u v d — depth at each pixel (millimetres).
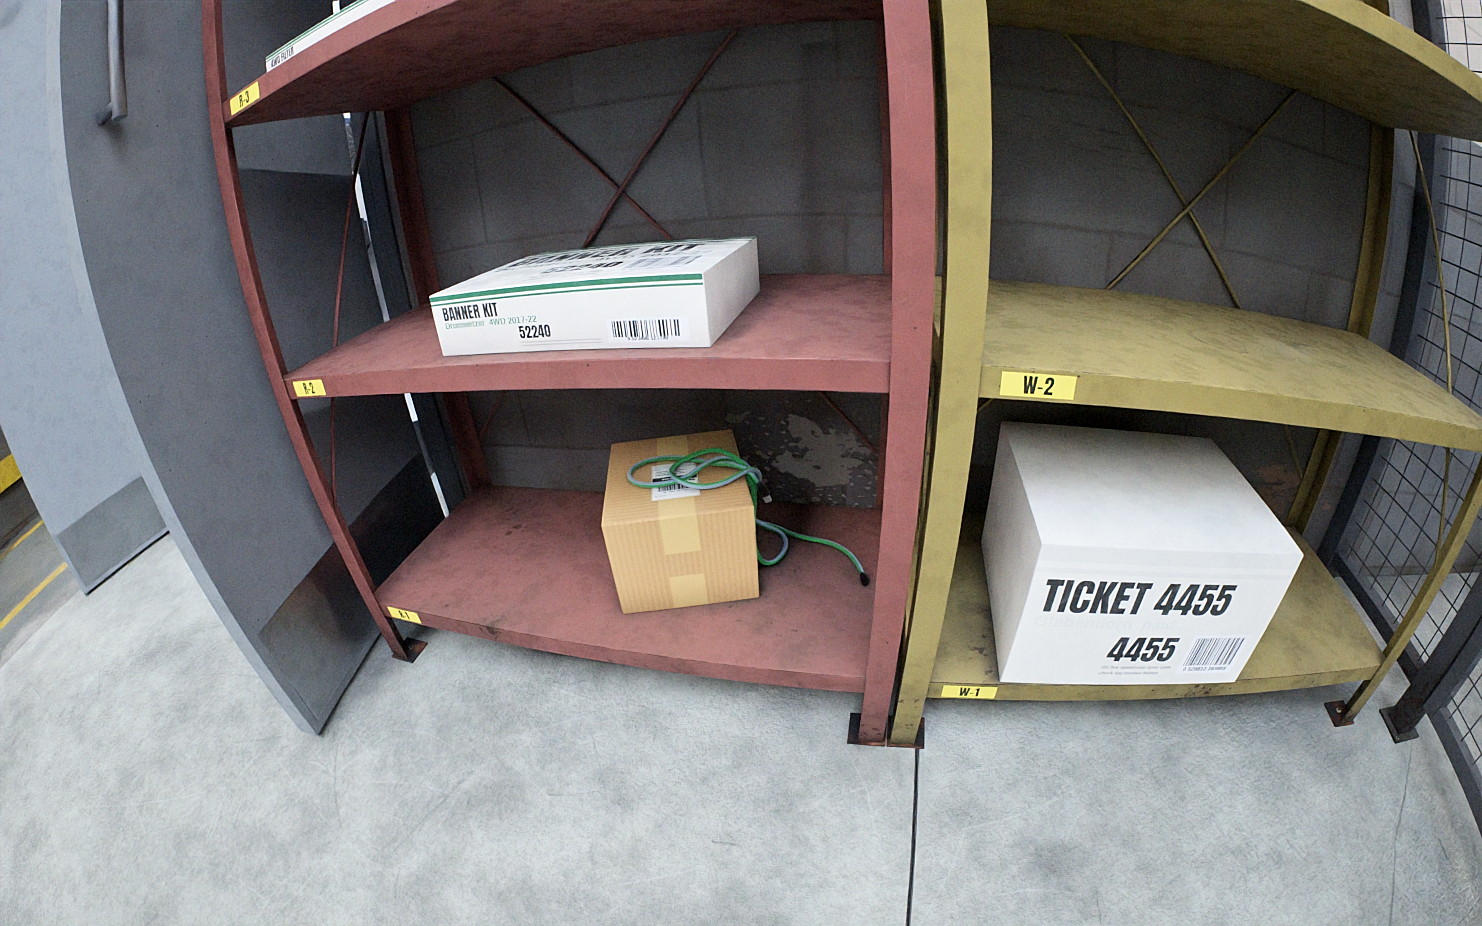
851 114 718
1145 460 678
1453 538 394
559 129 809
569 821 687
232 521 655
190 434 578
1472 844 257
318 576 840
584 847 653
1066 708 763
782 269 862
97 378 1093
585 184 851
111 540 1189
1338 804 466
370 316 998
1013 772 689
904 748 753
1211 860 490
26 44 463
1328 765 526
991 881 560
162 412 527
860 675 710
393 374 626
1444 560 396
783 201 807
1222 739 640
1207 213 640
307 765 735
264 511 724
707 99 747
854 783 715
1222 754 618
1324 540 815
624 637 801
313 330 835
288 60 435
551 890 597
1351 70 296
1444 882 251
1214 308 674
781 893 589
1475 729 403
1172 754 647
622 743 800
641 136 795
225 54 505
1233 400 424
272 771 714
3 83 454
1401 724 495
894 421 521
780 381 531
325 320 865
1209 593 530
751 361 527
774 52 691
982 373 482
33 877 359
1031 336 544
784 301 700
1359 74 293
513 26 517
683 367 545
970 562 876
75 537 1060
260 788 681
